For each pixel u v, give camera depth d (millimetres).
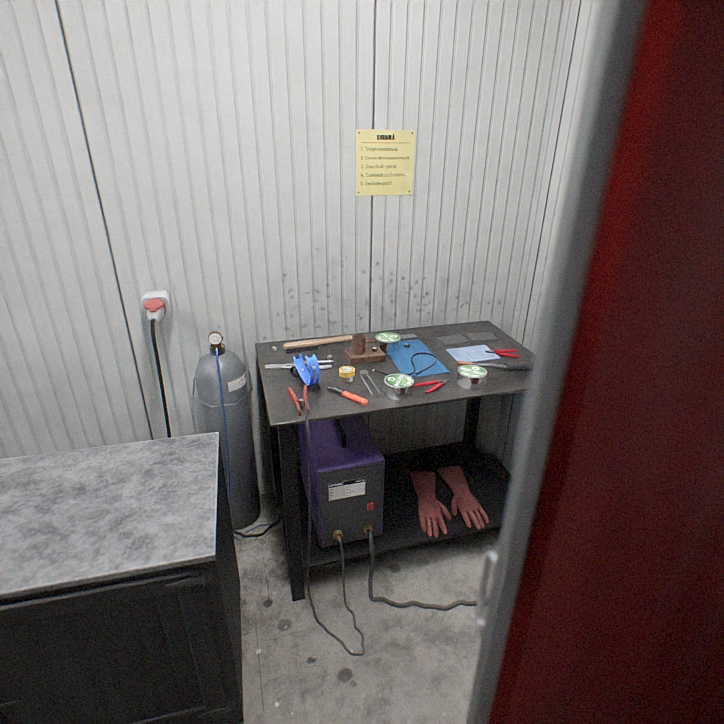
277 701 1577
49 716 1294
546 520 626
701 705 950
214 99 1669
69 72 1530
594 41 388
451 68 1837
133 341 1946
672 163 406
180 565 1167
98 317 1870
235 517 2196
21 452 2014
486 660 719
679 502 623
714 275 478
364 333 2161
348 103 1790
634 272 447
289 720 1528
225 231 1863
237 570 1878
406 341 2082
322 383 1743
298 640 1763
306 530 2007
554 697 757
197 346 2028
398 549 2146
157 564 1150
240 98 1689
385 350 1970
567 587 637
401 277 2151
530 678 722
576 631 687
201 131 1699
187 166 1733
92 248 1762
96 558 1163
